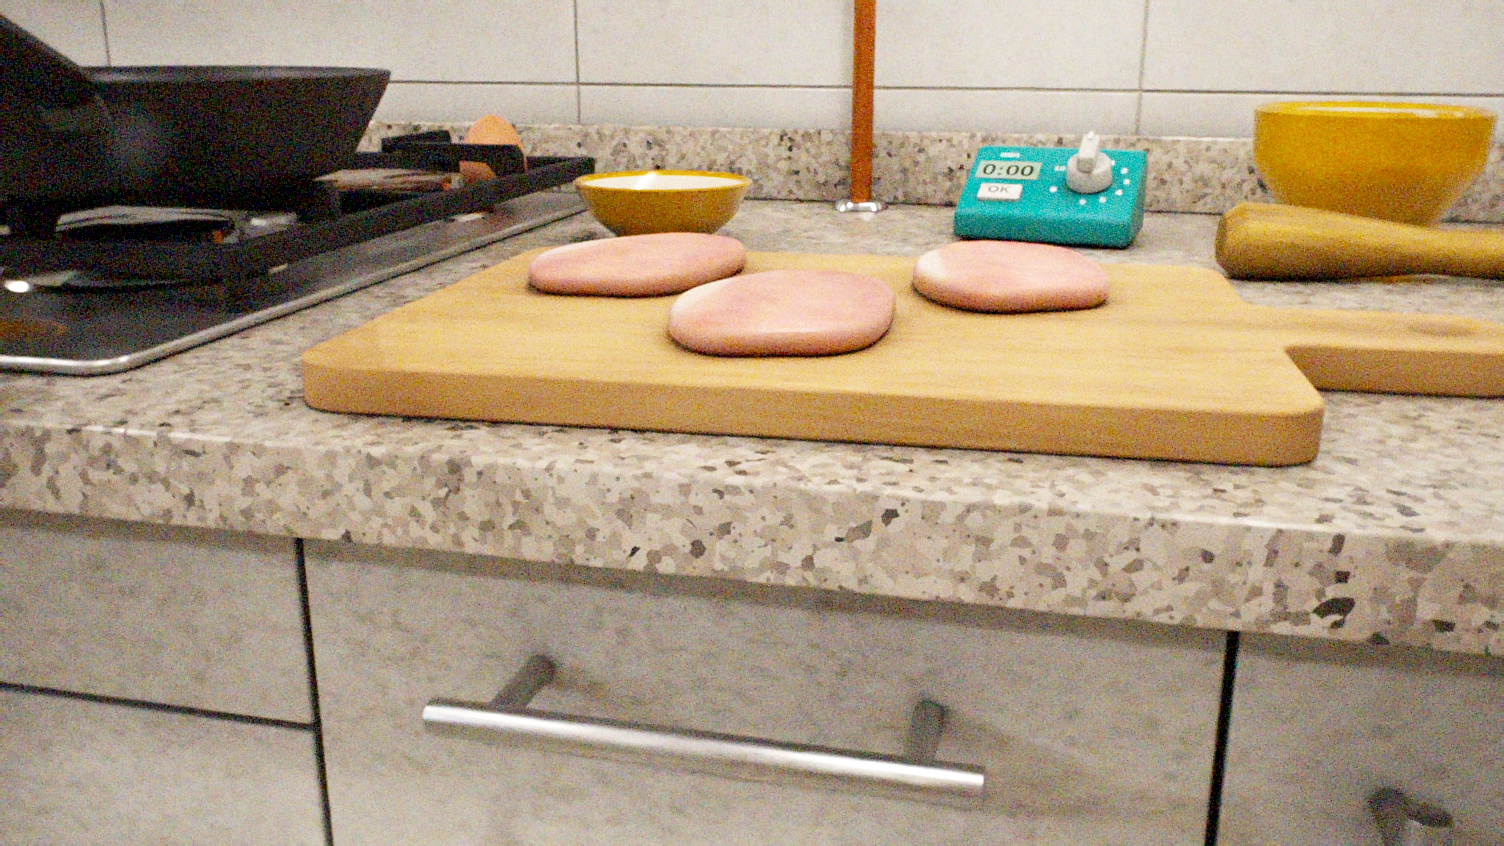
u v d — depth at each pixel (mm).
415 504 386
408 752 461
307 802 478
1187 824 399
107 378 463
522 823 457
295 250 574
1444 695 370
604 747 389
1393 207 700
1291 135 709
